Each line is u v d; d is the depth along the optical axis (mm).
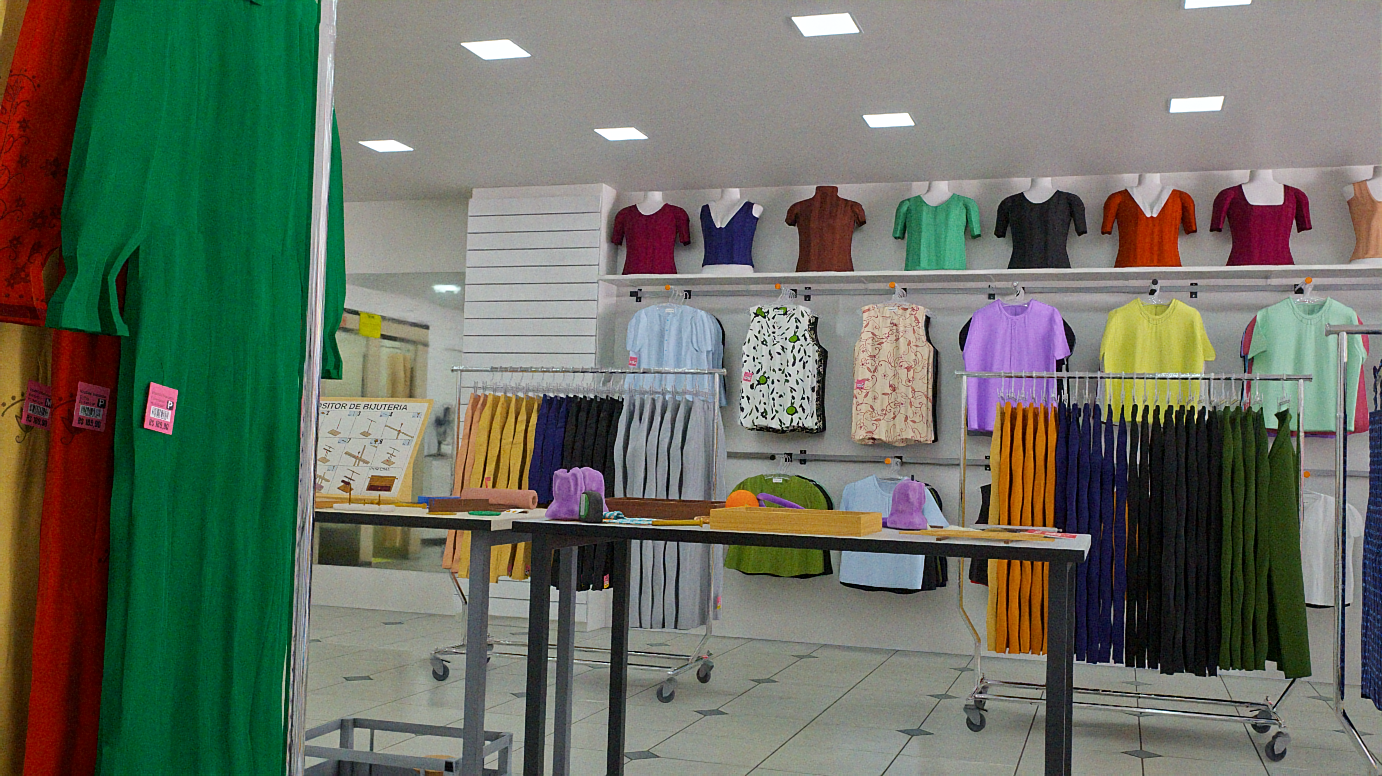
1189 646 4630
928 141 6157
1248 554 4601
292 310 1683
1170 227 6413
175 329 1452
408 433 3500
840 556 7073
